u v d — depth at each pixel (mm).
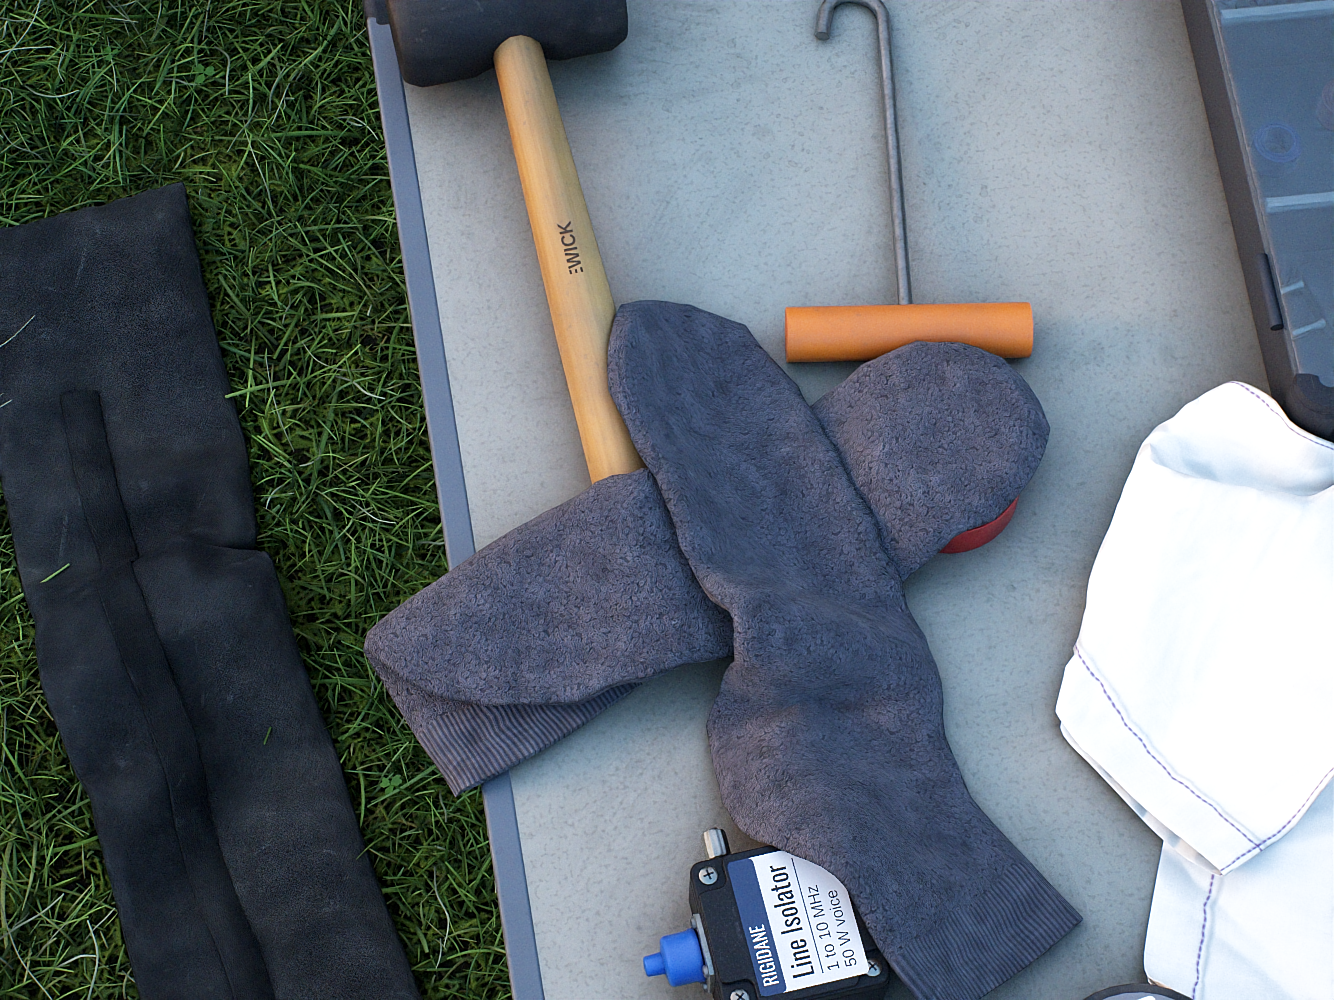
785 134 1195
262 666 1823
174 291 1952
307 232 2006
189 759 1797
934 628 1100
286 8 2086
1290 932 1044
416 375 1958
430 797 1825
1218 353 1152
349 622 1880
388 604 1886
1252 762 1064
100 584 1835
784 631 1053
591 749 1078
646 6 1222
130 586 1828
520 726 1071
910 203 1181
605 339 1118
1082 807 1069
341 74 2059
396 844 1809
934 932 1017
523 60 1167
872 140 1194
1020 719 1084
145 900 1775
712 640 1068
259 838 1807
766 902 1016
